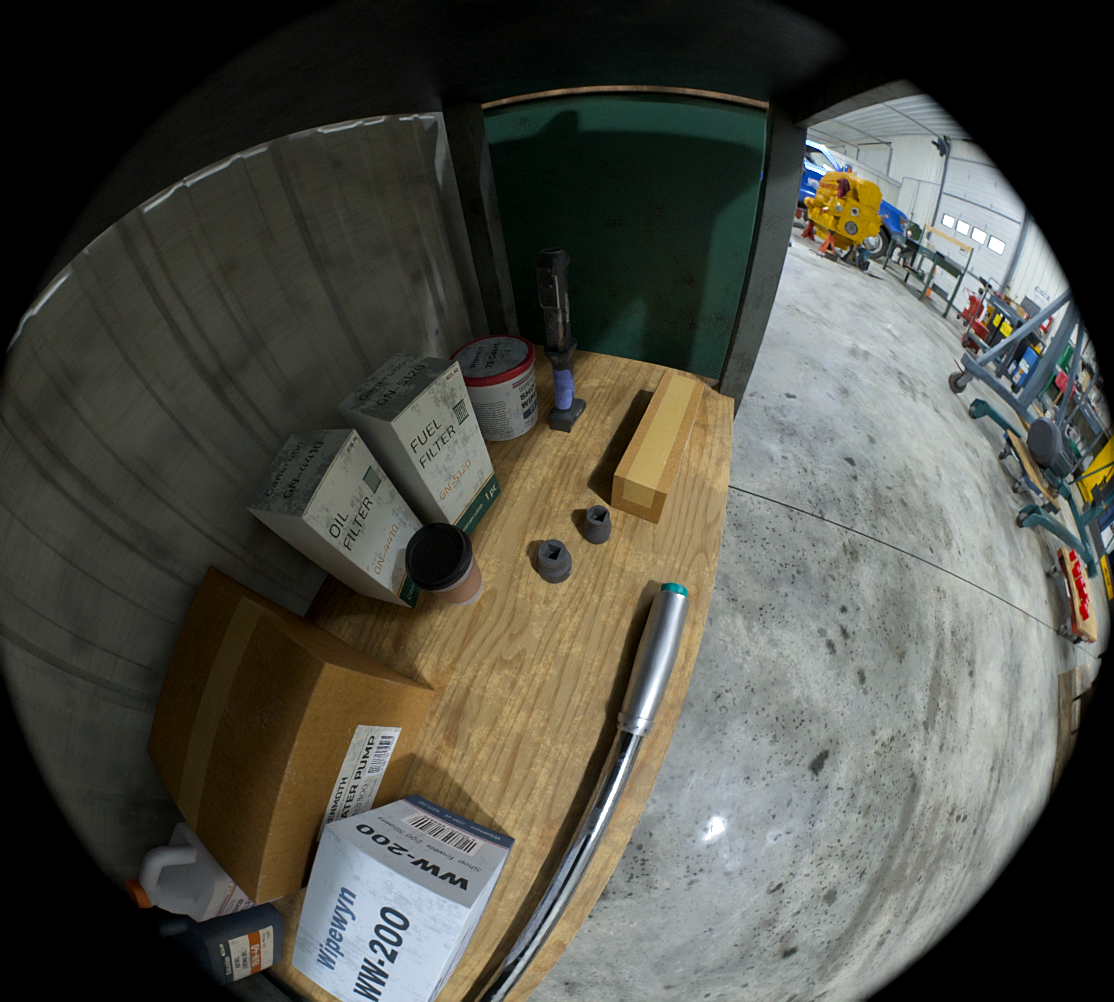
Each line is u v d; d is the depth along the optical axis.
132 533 0.213
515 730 0.397
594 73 0.199
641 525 0.540
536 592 0.498
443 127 0.382
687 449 0.617
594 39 0.096
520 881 0.279
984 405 0.777
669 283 0.660
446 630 0.478
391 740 0.332
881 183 3.202
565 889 0.246
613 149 0.417
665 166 0.416
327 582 0.535
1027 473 0.495
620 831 0.311
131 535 0.211
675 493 0.567
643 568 0.502
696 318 0.708
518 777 0.363
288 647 0.234
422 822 0.275
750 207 0.418
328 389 0.508
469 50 0.105
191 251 0.169
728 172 0.373
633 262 0.649
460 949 0.158
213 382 0.291
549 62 0.159
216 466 0.343
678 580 0.486
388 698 0.320
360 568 0.367
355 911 0.131
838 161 3.584
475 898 0.164
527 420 0.648
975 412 0.854
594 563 0.514
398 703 0.341
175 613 0.297
